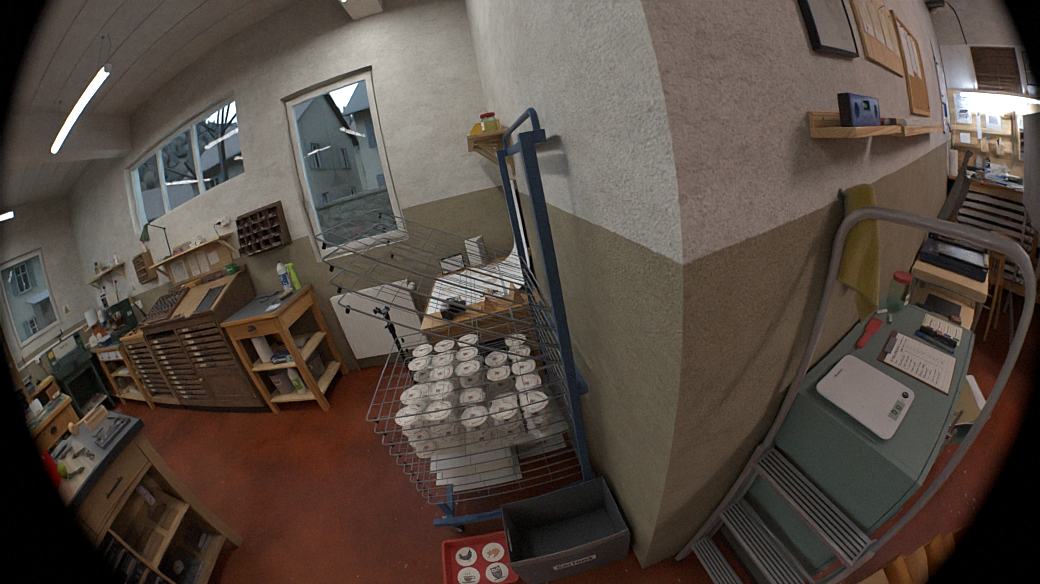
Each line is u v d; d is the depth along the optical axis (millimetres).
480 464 917
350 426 1654
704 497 521
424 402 986
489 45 1302
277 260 2053
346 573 642
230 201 1860
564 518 934
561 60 526
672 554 644
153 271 1686
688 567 574
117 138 1149
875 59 342
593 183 546
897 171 457
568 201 730
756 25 284
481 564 763
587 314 793
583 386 818
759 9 280
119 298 1388
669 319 380
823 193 368
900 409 215
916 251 655
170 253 1695
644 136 344
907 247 585
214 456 1130
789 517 361
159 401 1421
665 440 434
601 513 934
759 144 318
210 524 492
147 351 1334
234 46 1566
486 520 910
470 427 911
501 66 1141
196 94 1556
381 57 1909
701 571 536
